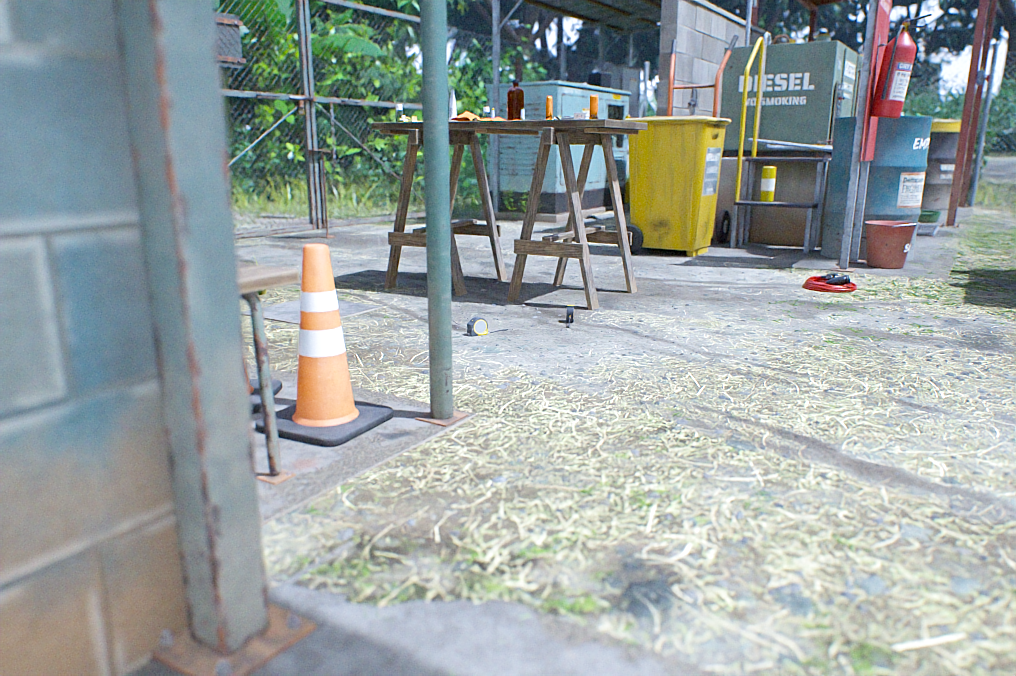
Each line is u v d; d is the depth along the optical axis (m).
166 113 0.865
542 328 3.020
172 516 1.062
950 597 1.216
